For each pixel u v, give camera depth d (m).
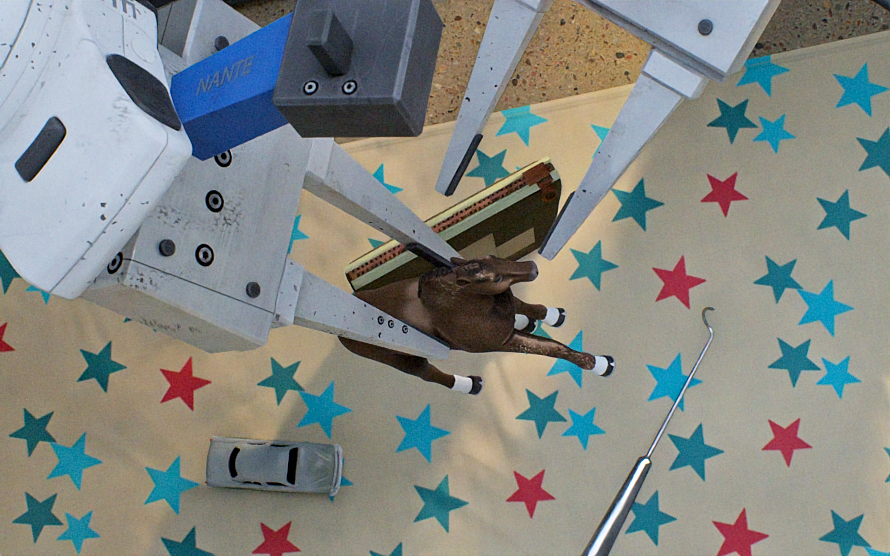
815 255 0.941
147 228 0.450
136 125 0.379
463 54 0.989
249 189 0.488
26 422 0.950
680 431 0.921
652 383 0.929
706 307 0.921
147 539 0.927
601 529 0.905
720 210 0.952
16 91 0.398
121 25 0.417
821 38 0.975
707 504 0.910
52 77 0.400
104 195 0.381
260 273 0.486
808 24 0.978
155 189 0.387
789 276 0.939
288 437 0.936
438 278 0.551
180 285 0.458
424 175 0.971
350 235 0.964
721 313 0.937
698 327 0.935
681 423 0.922
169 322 0.475
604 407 0.928
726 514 0.908
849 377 0.922
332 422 0.937
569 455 0.922
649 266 0.947
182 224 0.462
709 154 0.961
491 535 0.914
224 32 0.489
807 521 0.904
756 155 0.959
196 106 0.427
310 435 0.936
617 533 0.904
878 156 0.953
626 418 0.925
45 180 0.392
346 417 0.937
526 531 0.913
